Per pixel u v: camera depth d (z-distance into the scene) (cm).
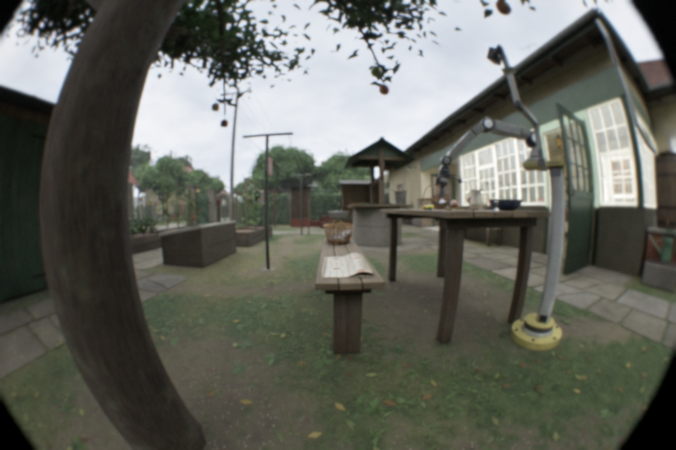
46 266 19.7
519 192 343.8
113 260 32.2
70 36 59.4
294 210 950.7
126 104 32.3
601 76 97.6
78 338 22.1
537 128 75.2
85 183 25.7
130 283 36.6
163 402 35.6
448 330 107.0
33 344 34.9
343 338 107.4
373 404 69.7
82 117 22.9
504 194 392.2
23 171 72.2
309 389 80.5
